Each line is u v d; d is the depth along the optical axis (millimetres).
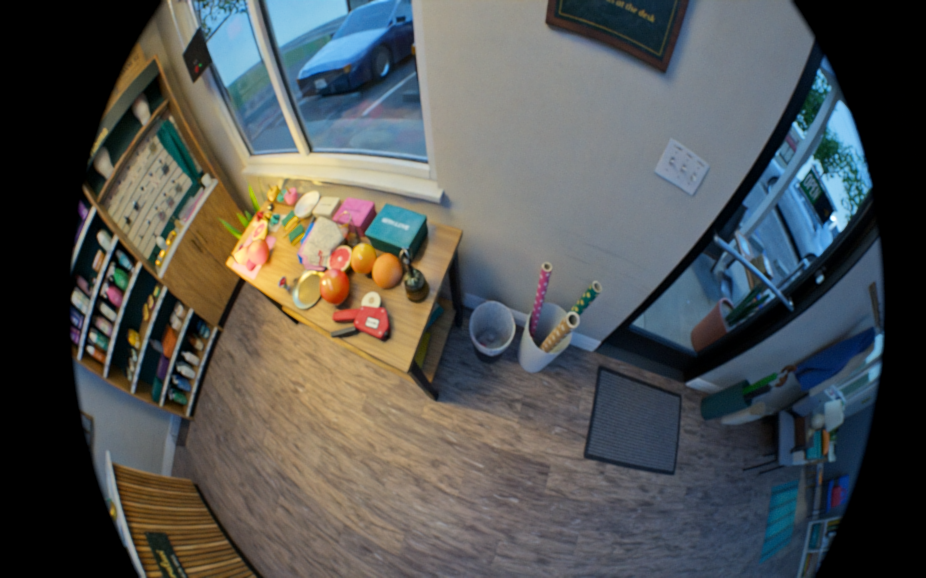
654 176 569
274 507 1013
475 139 724
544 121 599
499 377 1479
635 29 292
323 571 892
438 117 692
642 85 398
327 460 1213
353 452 1253
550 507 1160
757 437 1142
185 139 731
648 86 391
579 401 1417
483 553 1050
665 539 974
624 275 940
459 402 1413
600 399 1414
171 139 572
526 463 1272
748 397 873
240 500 960
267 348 1477
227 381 1323
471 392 1439
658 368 1489
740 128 299
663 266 803
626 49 341
